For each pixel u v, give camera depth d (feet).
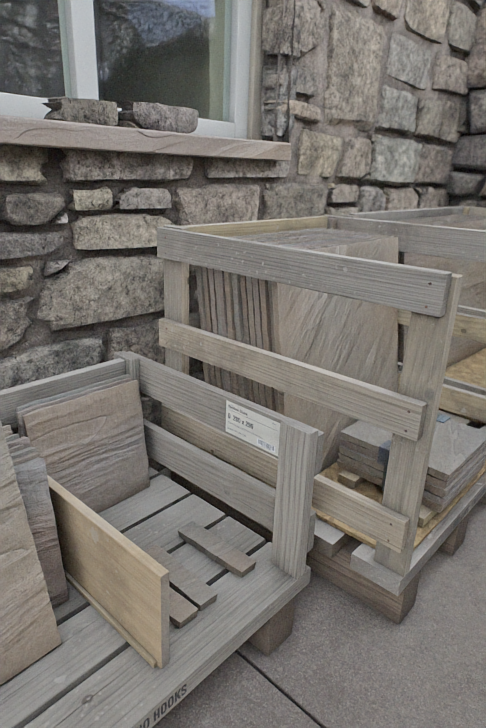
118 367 4.304
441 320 2.997
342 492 3.685
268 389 4.287
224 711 3.151
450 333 3.035
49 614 2.946
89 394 3.955
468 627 3.801
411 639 3.680
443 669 3.477
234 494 3.915
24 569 2.876
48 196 3.967
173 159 4.686
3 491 2.834
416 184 8.327
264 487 3.718
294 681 3.346
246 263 3.793
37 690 2.750
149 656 2.905
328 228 5.940
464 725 3.143
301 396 3.733
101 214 4.395
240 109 5.672
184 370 4.732
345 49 6.014
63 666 2.879
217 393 3.785
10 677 2.781
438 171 8.568
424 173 8.290
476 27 8.182
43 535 3.125
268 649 3.480
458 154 8.771
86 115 4.004
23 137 3.591
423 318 3.065
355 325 4.850
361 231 5.775
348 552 3.990
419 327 3.095
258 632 3.510
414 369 3.178
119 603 3.048
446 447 4.342
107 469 4.110
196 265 4.539
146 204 4.614
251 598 3.362
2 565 2.801
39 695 2.726
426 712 3.202
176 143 4.508
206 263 4.071
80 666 2.881
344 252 4.568
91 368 4.135
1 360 4.043
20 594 2.852
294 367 3.714
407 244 5.459
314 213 6.440
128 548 2.848
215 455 4.915
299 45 5.476
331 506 3.783
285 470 3.362
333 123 6.263
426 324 3.062
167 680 2.821
